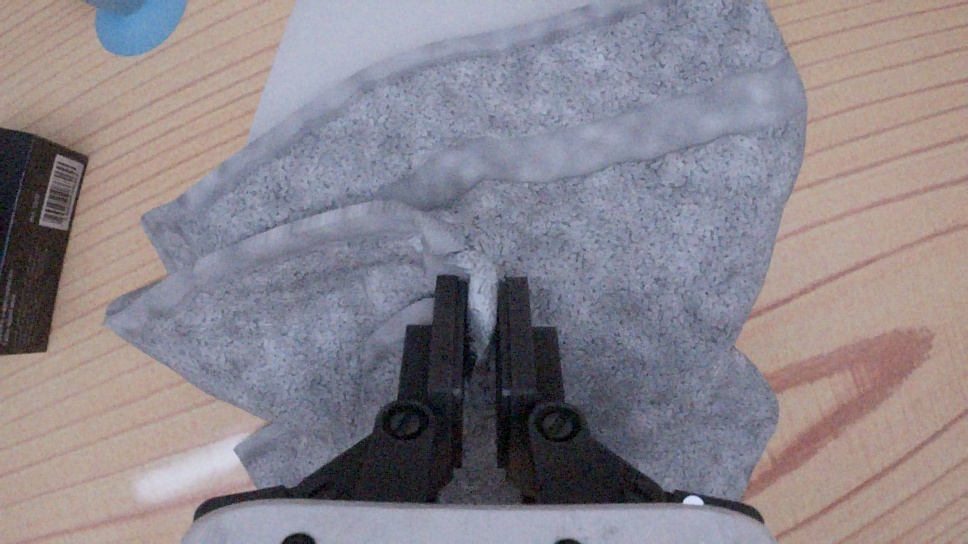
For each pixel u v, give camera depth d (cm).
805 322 27.7
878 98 28.4
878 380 27.5
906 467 27.3
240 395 22.1
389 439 12.7
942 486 27.2
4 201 22.9
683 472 24.4
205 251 23.1
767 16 20.5
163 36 28.0
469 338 16.3
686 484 24.3
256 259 17.5
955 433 27.4
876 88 28.4
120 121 27.9
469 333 16.3
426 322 18.6
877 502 27.2
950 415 27.5
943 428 27.4
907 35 28.7
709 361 21.2
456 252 16.3
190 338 20.6
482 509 10.0
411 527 9.7
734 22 20.3
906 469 27.3
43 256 25.6
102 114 27.9
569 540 9.5
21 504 26.6
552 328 16.2
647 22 21.7
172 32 28.2
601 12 22.3
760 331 27.6
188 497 26.8
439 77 23.1
